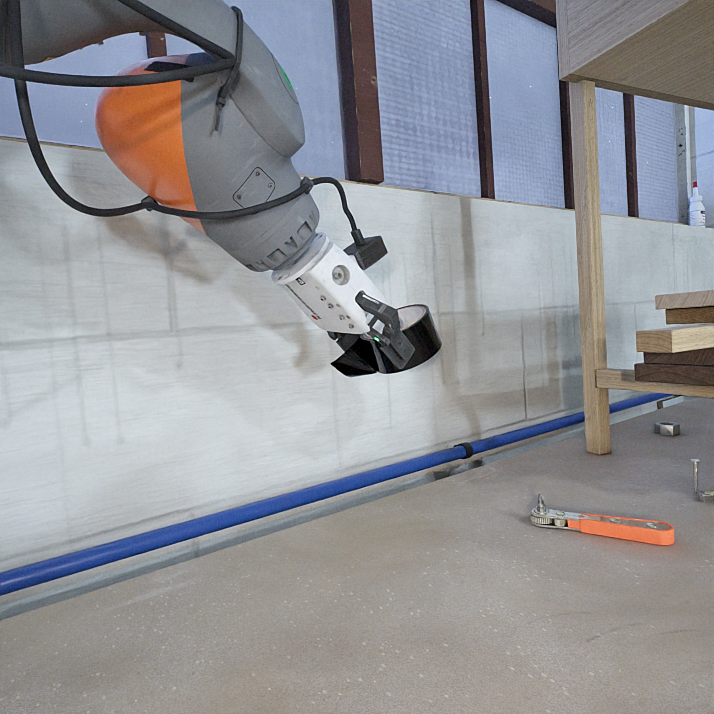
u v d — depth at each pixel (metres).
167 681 0.299
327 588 0.393
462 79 1.014
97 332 0.553
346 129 0.844
